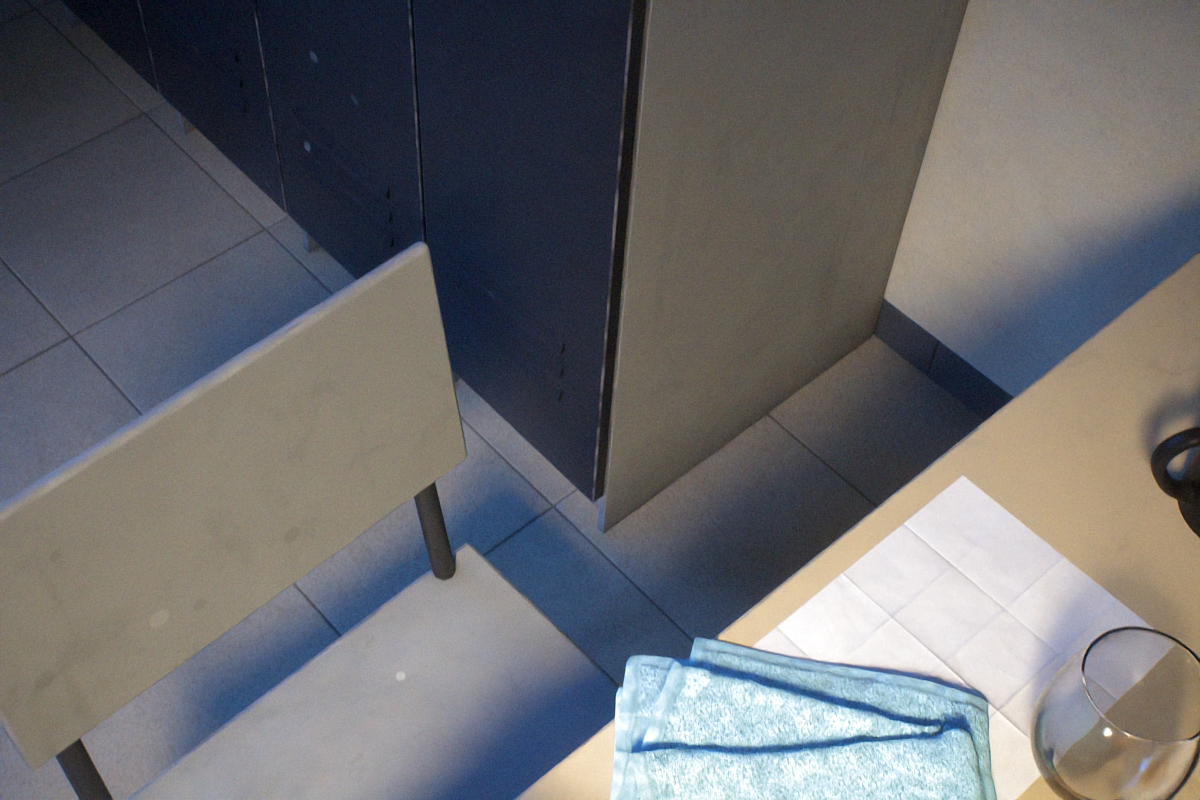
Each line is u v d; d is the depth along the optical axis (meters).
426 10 1.540
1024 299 1.862
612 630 1.837
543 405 1.806
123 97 2.357
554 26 1.383
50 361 2.052
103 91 2.364
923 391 2.065
